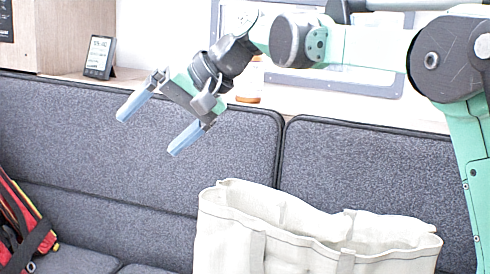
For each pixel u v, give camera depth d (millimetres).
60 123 1300
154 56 1690
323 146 1088
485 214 265
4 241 1192
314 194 1114
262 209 991
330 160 1088
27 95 1321
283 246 781
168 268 1277
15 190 1250
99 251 1337
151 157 1231
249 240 800
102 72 1431
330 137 1082
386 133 1053
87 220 1329
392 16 1385
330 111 1255
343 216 957
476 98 258
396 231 930
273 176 1155
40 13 1353
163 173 1228
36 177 1363
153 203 1257
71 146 1301
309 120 1101
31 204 1292
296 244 772
